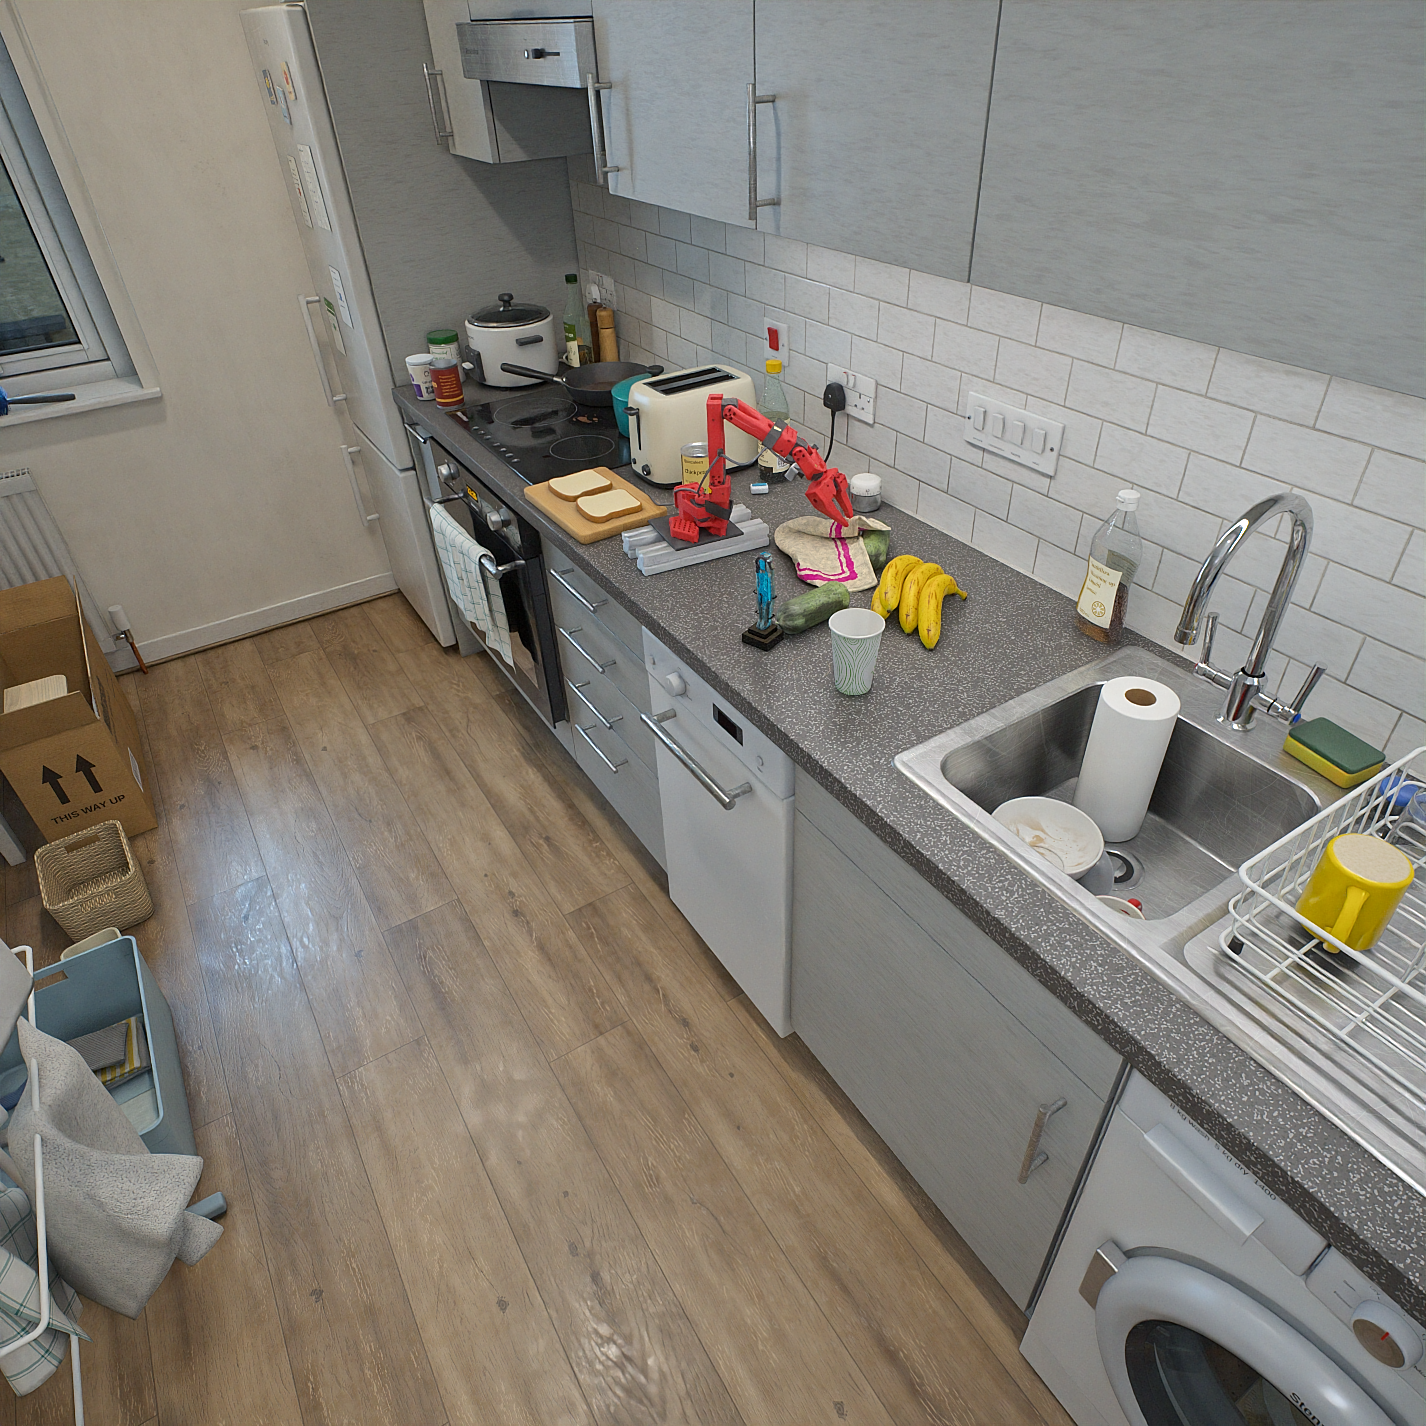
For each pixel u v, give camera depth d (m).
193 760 2.785
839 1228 1.659
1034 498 1.583
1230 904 0.955
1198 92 0.840
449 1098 1.886
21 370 2.790
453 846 2.457
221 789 2.675
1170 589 1.419
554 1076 1.916
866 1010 1.504
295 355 2.990
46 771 2.331
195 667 3.189
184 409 2.900
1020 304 1.471
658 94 1.543
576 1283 1.603
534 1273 1.618
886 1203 1.690
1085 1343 1.298
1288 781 1.210
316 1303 1.593
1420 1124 0.845
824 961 1.576
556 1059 1.947
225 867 2.426
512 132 2.195
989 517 1.687
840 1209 1.685
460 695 3.001
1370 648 1.199
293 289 2.897
